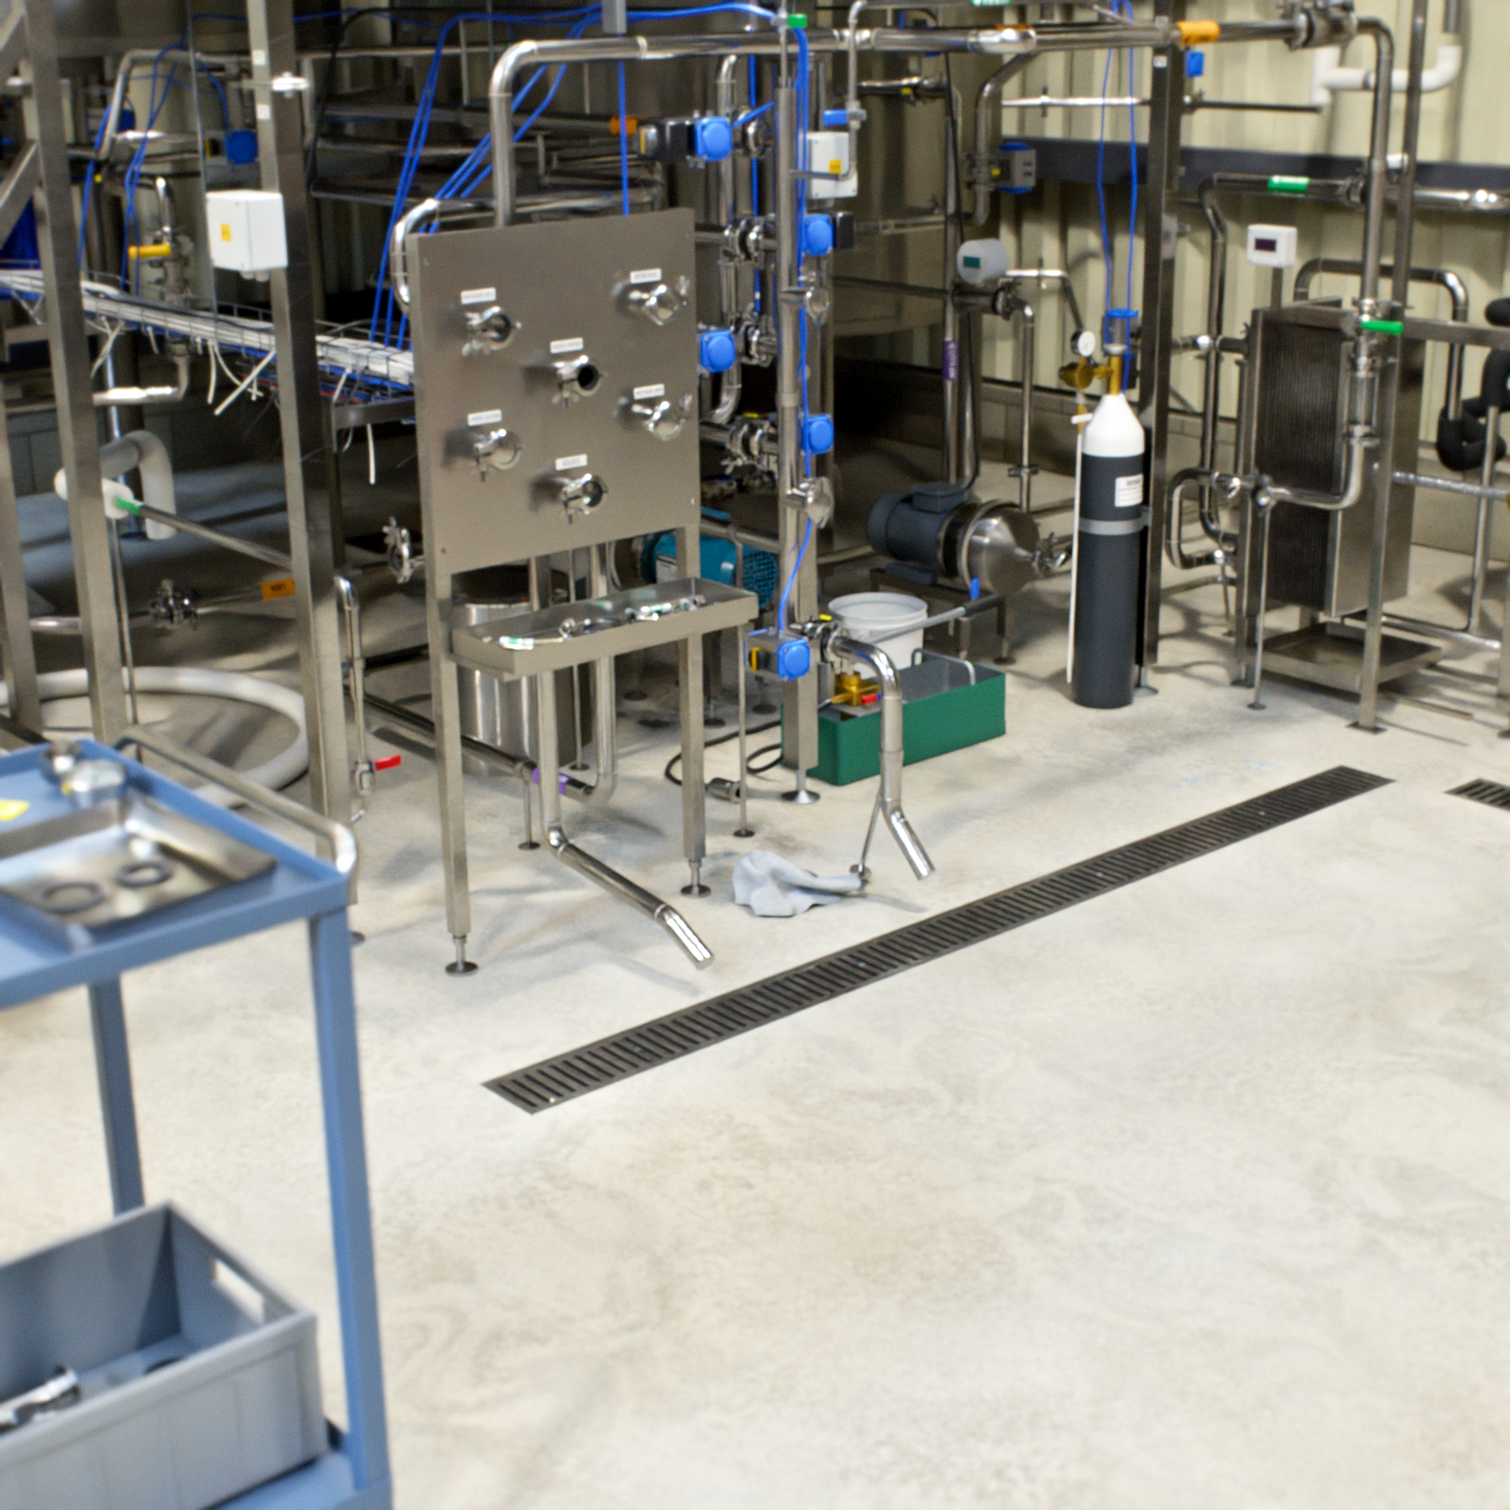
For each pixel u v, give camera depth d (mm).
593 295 3730
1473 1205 3125
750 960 3927
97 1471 2112
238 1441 2209
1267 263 4977
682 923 3823
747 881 4158
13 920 1991
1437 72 6080
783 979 3854
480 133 6281
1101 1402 2711
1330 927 4026
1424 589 6161
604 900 4188
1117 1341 2830
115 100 4838
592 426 3790
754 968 3895
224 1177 3245
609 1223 3112
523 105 6170
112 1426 2113
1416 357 5078
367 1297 2154
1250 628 5307
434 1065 3567
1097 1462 2602
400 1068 3559
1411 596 6096
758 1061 3565
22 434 7447
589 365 3698
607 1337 2853
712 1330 2865
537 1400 2730
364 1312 2156
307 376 3695
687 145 3933
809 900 4131
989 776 4796
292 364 3673
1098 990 3794
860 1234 3076
